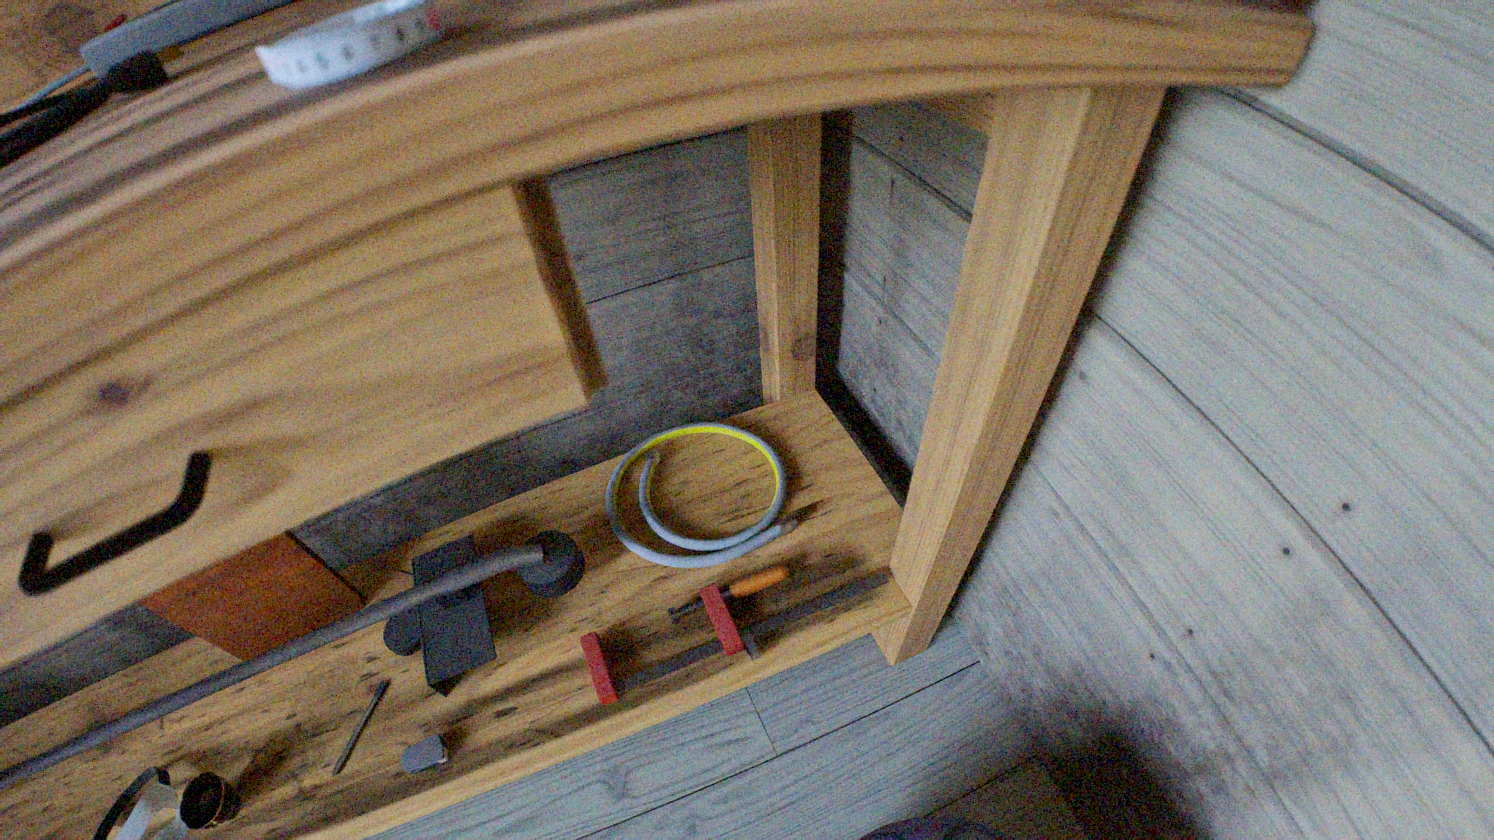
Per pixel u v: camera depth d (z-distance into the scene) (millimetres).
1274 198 294
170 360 173
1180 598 514
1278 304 323
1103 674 671
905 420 913
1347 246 267
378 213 157
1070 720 776
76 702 758
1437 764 308
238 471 223
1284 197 288
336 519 949
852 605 809
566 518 901
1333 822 404
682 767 923
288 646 684
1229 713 494
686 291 910
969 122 386
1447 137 196
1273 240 307
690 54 157
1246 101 289
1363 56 212
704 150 726
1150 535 525
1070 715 772
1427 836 323
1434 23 176
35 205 140
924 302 729
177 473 207
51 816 659
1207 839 569
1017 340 418
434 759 695
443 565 807
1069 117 275
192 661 795
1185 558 492
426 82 136
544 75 146
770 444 959
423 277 201
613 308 880
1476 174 192
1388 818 353
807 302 860
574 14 166
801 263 796
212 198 129
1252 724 470
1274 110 269
